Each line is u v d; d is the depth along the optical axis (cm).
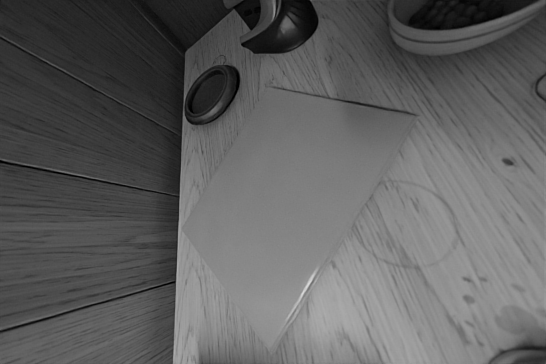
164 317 21.5
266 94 21.6
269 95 21.3
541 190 9.9
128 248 20.5
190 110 28.7
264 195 17.5
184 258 21.7
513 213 10.1
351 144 14.8
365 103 16.3
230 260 17.2
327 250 13.4
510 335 9.0
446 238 11.2
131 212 22.0
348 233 13.9
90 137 20.7
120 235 20.2
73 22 23.1
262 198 17.5
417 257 11.5
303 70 21.1
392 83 15.6
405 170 13.3
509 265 9.7
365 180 13.5
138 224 22.3
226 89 24.7
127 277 19.5
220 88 27.1
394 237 12.4
